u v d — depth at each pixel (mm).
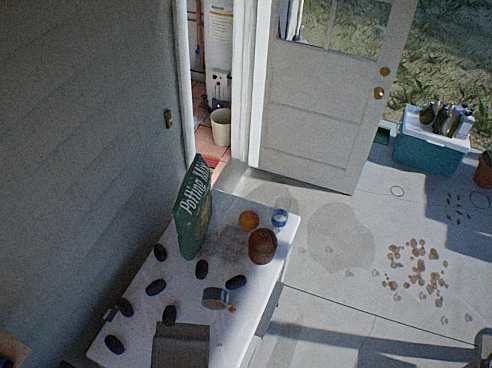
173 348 1238
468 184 2972
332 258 2479
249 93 2579
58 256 1120
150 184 1582
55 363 1232
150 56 1262
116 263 1496
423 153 2945
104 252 1379
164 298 1370
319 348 2061
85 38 939
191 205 1306
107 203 1308
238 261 1489
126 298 1361
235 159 3074
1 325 933
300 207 2768
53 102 914
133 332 1272
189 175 1359
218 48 2900
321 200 2818
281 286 1438
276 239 1412
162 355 1220
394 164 3104
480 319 2153
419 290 2312
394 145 3202
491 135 3463
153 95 1368
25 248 964
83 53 950
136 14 1106
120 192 1369
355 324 2161
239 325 1308
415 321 2165
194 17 3349
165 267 1459
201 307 1351
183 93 1554
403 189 2914
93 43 973
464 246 2545
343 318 2188
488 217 2731
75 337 1325
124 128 1274
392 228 2653
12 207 879
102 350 1219
